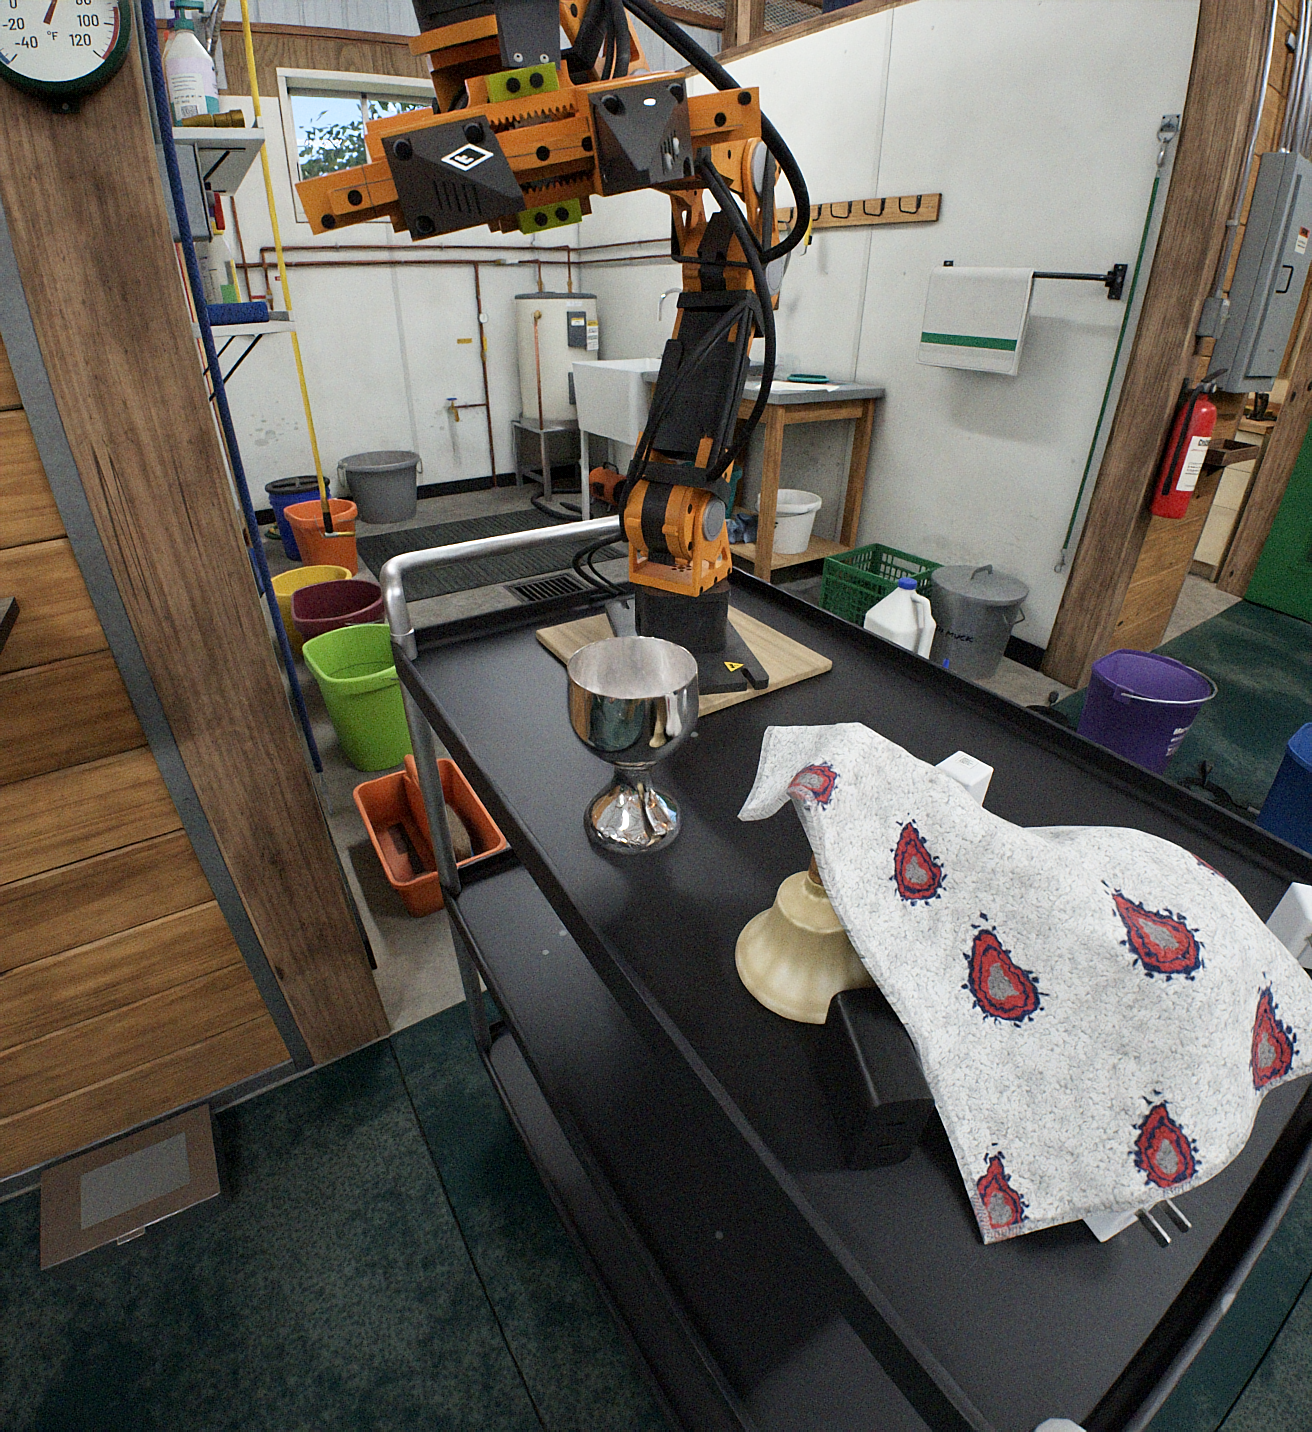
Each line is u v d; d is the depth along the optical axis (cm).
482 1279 90.9
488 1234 96.1
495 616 77.8
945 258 234.1
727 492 63.5
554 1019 74.1
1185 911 27.3
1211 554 329.1
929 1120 31.6
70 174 55.2
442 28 29.9
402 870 160.7
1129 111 172.2
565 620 80.8
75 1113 96.4
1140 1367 22.2
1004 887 29.3
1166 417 189.8
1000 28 192.3
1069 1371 22.5
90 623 73.1
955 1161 29.8
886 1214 28.0
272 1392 77.3
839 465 302.9
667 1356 72.6
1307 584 287.6
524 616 79.8
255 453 384.3
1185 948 25.9
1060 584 233.1
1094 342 201.4
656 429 56.9
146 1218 89.7
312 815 97.2
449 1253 93.6
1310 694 235.0
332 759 199.0
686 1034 35.8
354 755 190.9
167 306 64.1
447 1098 114.2
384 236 371.4
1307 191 164.2
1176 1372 20.5
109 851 85.0
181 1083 105.0
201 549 75.4
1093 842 31.4
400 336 399.1
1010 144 202.9
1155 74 163.3
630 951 40.5
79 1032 91.9
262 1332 83.2
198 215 85.0
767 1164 28.1
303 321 368.7
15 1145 92.7
